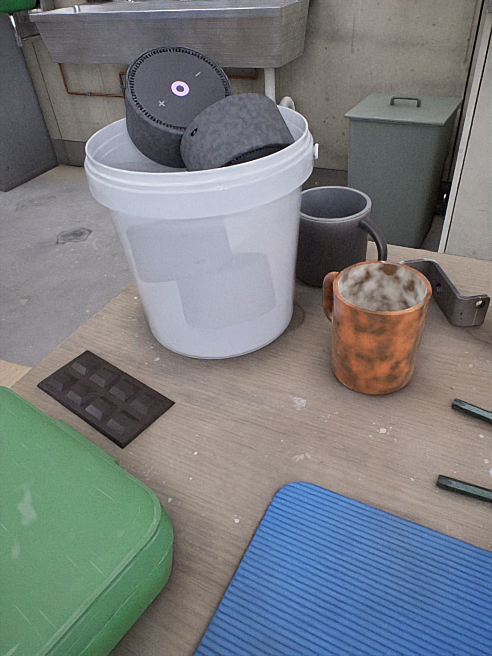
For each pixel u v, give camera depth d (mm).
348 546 328
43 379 486
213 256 455
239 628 294
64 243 2307
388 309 457
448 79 1888
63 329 1782
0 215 2614
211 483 379
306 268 559
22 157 2903
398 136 1745
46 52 2676
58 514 285
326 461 387
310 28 2003
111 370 483
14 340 1753
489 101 1376
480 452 383
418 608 295
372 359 407
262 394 449
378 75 1992
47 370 497
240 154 385
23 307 1913
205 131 395
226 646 287
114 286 1982
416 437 399
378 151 1815
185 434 419
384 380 422
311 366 472
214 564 330
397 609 296
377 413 421
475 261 594
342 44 1984
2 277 2105
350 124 1812
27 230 2446
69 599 248
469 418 410
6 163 2819
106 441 419
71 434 339
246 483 377
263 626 294
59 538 273
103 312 568
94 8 2271
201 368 482
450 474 370
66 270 2110
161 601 314
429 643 281
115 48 2032
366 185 1921
